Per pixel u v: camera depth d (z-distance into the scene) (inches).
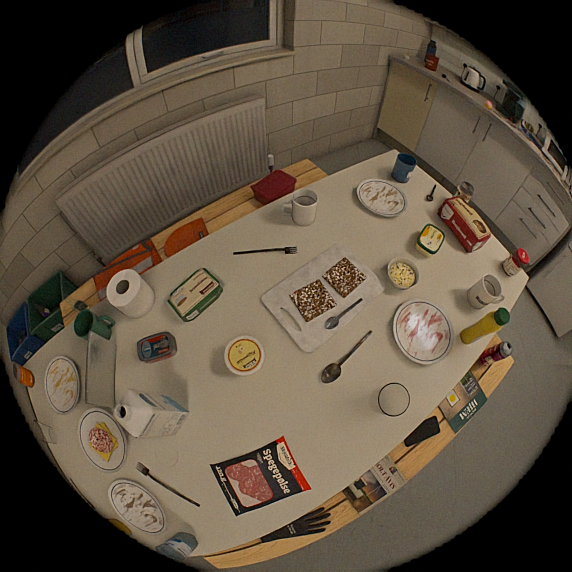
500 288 25.32
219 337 26.13
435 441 30.90
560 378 48.56
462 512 35.48
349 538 36.06
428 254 30.42
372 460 20.92
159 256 43.24
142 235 59.82
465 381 34.56
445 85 51.50
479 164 60.11
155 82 38.77
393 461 29.95
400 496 40.35
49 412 20.19
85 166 39.70
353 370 24.93
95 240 51.01
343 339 26.35
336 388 24.13
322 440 21.89
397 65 60.30
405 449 30.66
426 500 39.19
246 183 69.13
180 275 29.22
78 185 38.51
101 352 21.87
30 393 20.54
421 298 27.77
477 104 47.26
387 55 58.64
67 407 20.74
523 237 58.33
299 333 26.12
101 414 21.07
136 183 48.26
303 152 77.74
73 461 17.90
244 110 50.41
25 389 40.64
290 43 44.99
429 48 54.38
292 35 42.52
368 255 30.99
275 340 26.18
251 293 28.42
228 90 47.50
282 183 48.10
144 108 39.43
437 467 42.76
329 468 20.66
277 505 18.88
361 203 34.84
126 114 37.81
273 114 59.86
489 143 53.07
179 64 38.75
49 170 33.13
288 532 24.56
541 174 42.55
